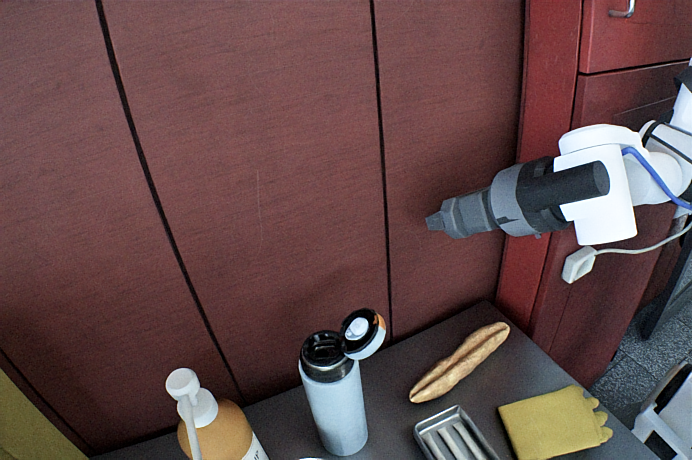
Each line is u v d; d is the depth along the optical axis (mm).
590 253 648
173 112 403
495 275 807
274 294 574
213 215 478
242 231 505
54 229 393
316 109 475
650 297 1558
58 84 334
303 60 440
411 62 500
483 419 564
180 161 430
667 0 487
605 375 1337
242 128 446
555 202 366
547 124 566
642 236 810
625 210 345
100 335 476
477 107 582
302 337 639
